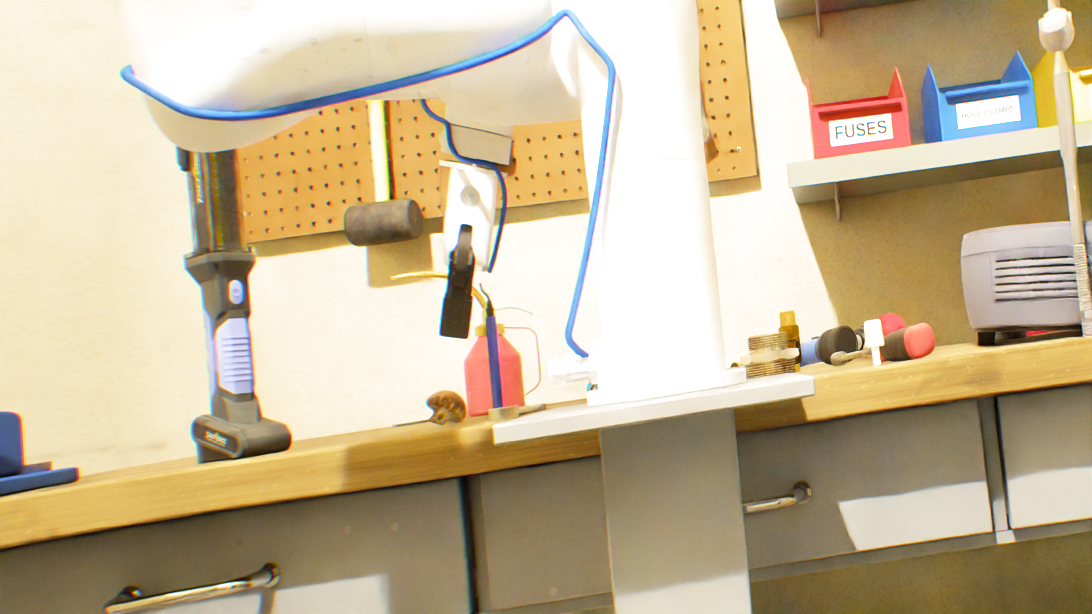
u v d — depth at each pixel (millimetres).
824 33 1485
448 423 1094
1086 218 1488
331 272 1450
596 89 670
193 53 596
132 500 825
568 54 740
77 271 1439
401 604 884
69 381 1433
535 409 1041
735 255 1469
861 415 904
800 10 1458
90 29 1451
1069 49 1496
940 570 1463
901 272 1476
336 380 1445
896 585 1460
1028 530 918
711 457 662
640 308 662
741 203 1472
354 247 1452
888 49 1487
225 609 879
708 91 1452
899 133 1244
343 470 831
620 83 665
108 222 1442
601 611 1445
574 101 773
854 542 898
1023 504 904
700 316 679
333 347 1446
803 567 910
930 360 851
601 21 661
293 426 1440
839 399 846
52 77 1447
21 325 1434
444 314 1036
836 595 1457
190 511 826
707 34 1455
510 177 1439
